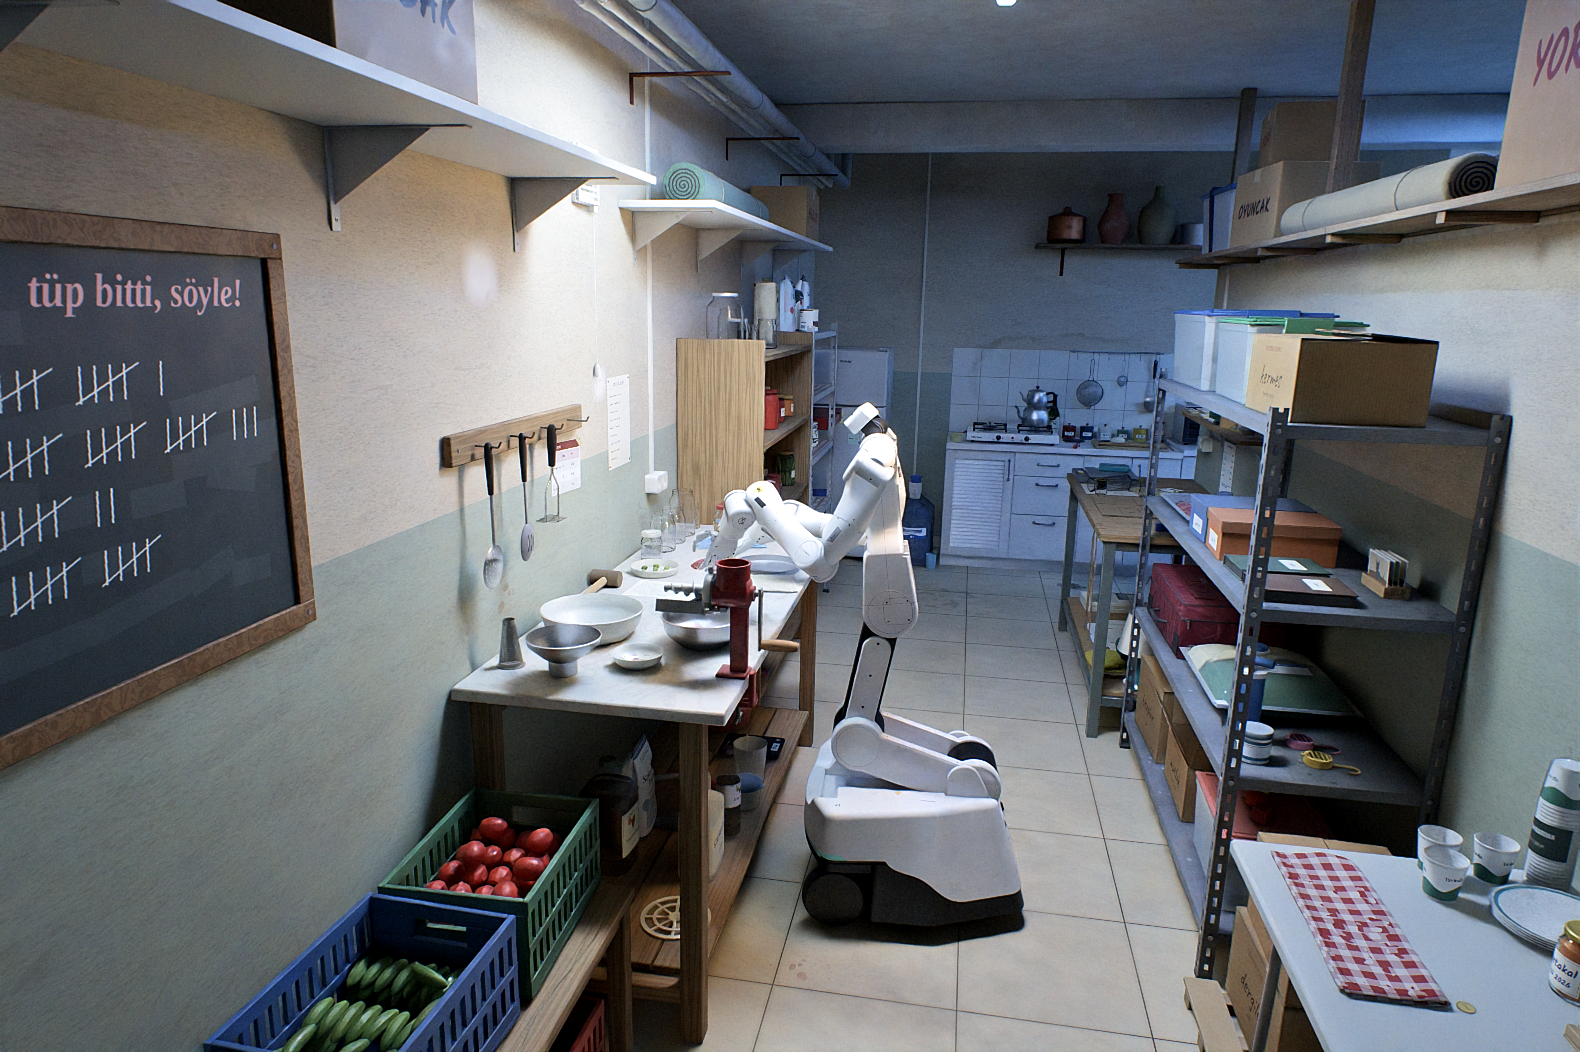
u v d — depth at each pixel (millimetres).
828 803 2807
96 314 1296
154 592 1417
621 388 3289
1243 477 4343
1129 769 3886
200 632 1509
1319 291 3530
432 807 2243
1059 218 6510
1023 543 6680
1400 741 2684
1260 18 3639
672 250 3757
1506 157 1994
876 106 5308
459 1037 1626
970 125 5245
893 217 6920
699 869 2298
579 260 2883
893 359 7068
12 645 1208
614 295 3180
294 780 1761
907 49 4185
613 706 2209
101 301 1302
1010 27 3822
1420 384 2295
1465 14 3541
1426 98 4844
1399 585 2544
